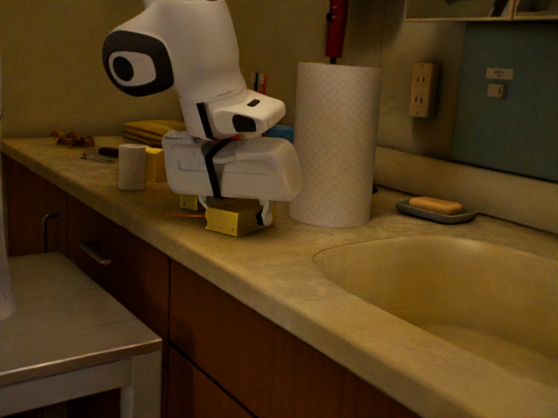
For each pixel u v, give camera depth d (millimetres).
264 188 915
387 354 595
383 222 1056
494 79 1106
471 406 519
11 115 1709
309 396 707
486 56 1116
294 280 770
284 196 905
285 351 738
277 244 907
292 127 1511
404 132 1296
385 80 1328
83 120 1807
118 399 1179
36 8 1690
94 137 1801
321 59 1486
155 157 1255
